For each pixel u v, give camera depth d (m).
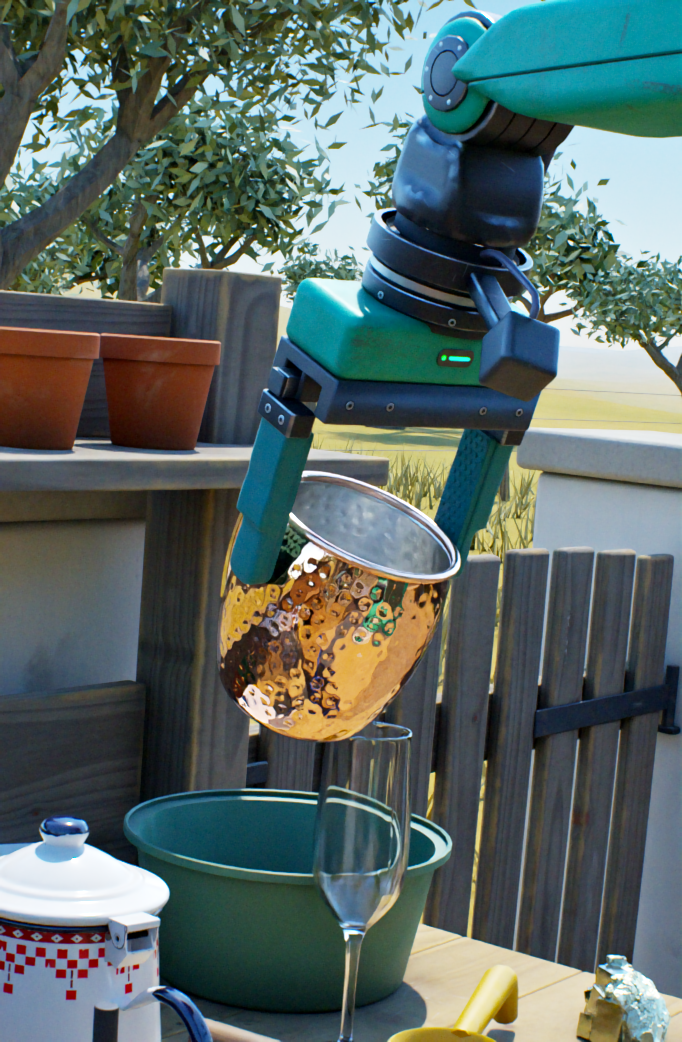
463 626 2.178
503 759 2.280
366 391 0.772
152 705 1.554
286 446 0.781
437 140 0.762
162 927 1.280
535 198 0.772
